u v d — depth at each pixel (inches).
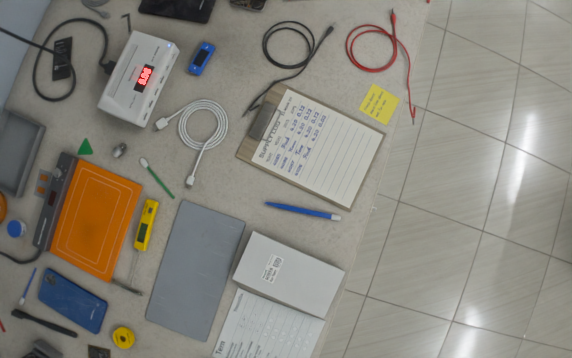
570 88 57.42
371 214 55.96
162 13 26.00
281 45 26.15
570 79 57.54
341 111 25.72
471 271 55.35
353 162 25.44
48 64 26.14
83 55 26.16
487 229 55.79
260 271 24.44
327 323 24.89
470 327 54.77
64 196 25.07
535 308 54.87
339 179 25.36
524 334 54.64
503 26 58.10
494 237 55.69
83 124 25.80
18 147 25.62
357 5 26.38
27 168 24.99
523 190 56.18
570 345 54.32
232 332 24.80
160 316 24.78
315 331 24.80
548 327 54.61
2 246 25.17
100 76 26.04
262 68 26.04
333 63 26.06
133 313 24.90
